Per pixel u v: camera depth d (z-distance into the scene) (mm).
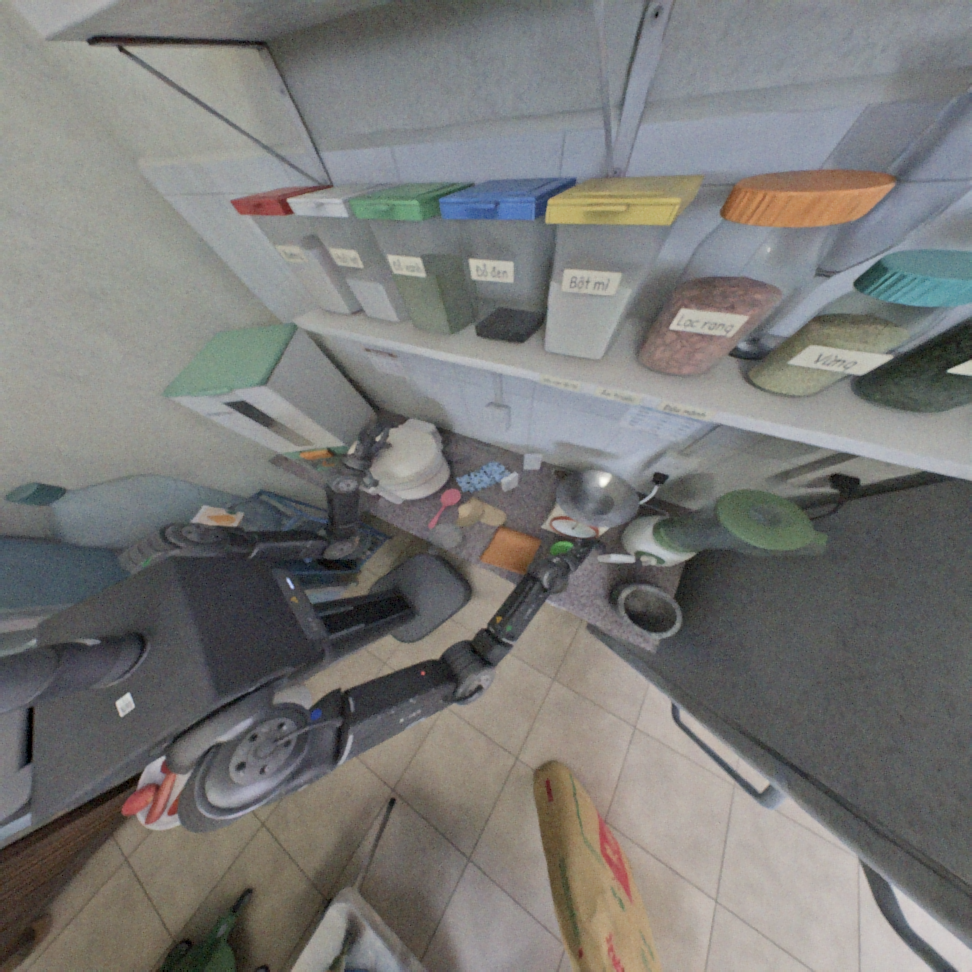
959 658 273
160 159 491
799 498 565
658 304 351
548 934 838
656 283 331
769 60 190
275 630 372
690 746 1050
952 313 252
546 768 1024
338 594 1358
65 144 466
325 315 459
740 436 486
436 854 945
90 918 922
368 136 327
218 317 736
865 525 425
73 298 548
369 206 249
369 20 250
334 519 636
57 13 195
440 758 1084
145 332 647
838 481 426
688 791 984
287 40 285
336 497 593
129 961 867
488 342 366
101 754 237
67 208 496
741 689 448
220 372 589
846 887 846
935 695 273
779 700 391
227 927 845
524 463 891
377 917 649
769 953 792
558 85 237
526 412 719
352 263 343
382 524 1727
